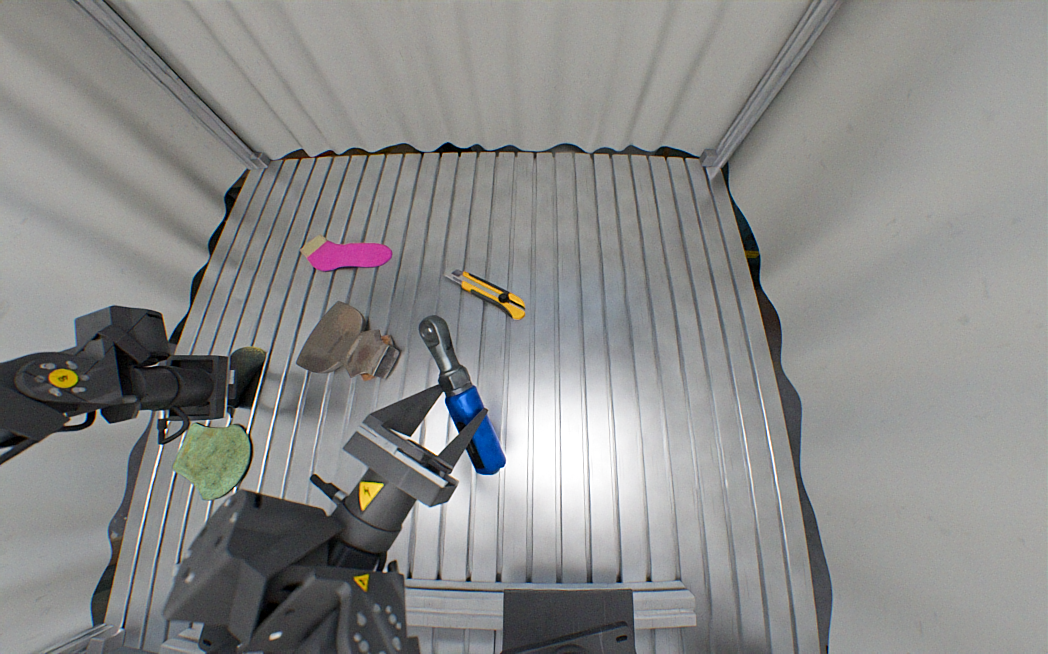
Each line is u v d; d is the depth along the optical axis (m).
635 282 0.515
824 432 0.395
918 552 0.269
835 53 0.350
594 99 0.507
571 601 0.331
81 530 0.345
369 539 0.191
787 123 0.438
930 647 0.244
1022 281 0.201
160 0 0.334
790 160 0.448
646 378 0.462
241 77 0.460
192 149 0.497
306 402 0.446
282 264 0.524
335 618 0.139
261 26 0.380
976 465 0.226
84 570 0.334
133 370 0.251
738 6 0.374
